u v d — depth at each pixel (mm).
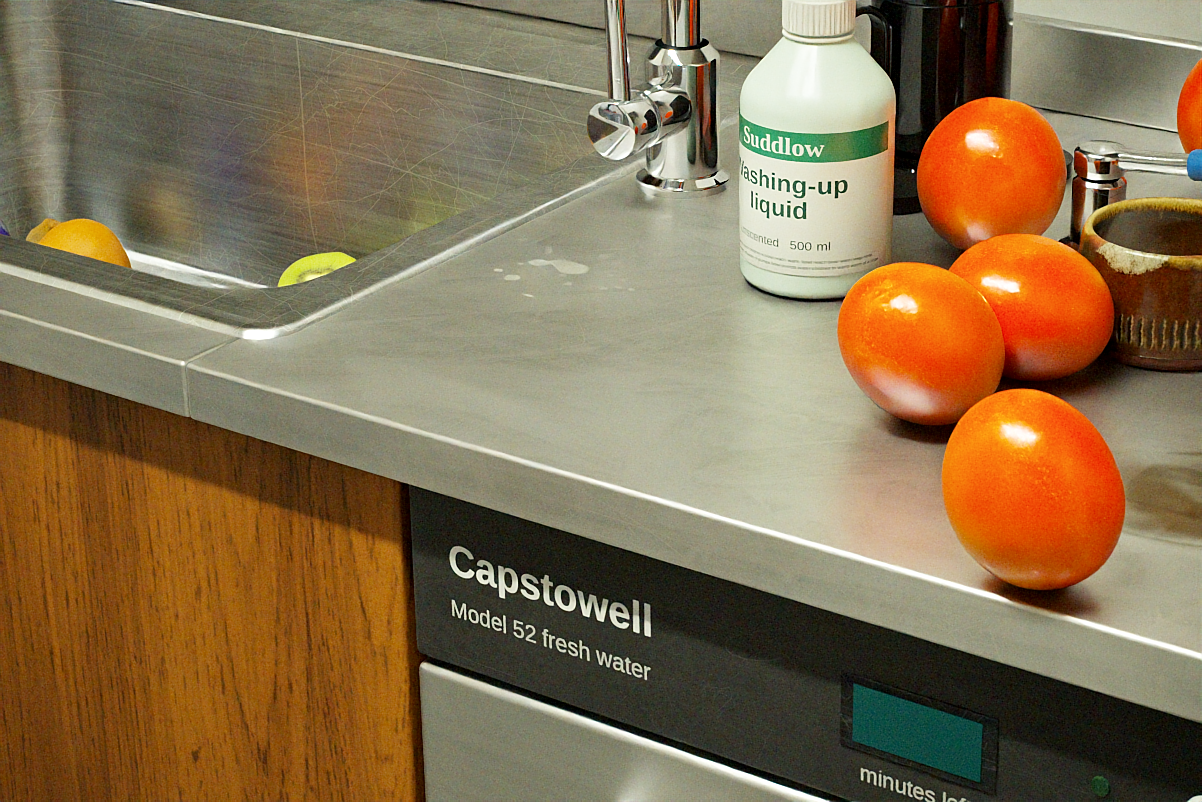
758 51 1806
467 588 1317
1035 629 1111
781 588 1182
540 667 1306
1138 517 1180
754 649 1224
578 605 1278
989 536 1092
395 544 1336
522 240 1505
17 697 1557
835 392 1308
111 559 1467
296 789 1441
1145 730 1116
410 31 1874
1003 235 1307
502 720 1333
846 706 1202
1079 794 1146
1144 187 1564
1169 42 1633
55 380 1444
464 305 1419
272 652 1415
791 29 1385
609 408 1296
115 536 1458
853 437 1261
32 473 1482
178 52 1945
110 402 1424
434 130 1828
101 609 1486
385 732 1385
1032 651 1116
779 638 1213
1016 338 1276
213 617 1434
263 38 1894
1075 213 1456
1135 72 1652
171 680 1471
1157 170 1428
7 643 1546
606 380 1327
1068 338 1277
